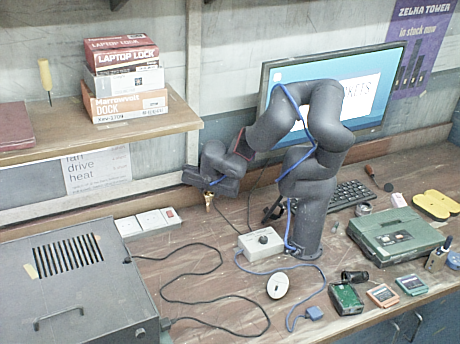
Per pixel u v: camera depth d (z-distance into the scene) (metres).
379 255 1.551
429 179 2.005
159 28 1.373
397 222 1.692
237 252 1.567
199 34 1.412
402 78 1.942
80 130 1.210
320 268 1.556
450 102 2.175
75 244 1.417
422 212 1.817
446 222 1.784
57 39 1.267
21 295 1.173
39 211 1.498
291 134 1.580
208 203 1.724
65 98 1.344
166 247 1.593
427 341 1.771
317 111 1.186
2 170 1.397
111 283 1.215
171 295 1.431
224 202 1.805
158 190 1.696
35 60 1.272
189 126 1.268
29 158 1.117
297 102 1.272
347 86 1.575
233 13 1.452
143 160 1.596
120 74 1.194
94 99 1.204
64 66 1.313
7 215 1.457
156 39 1.387
